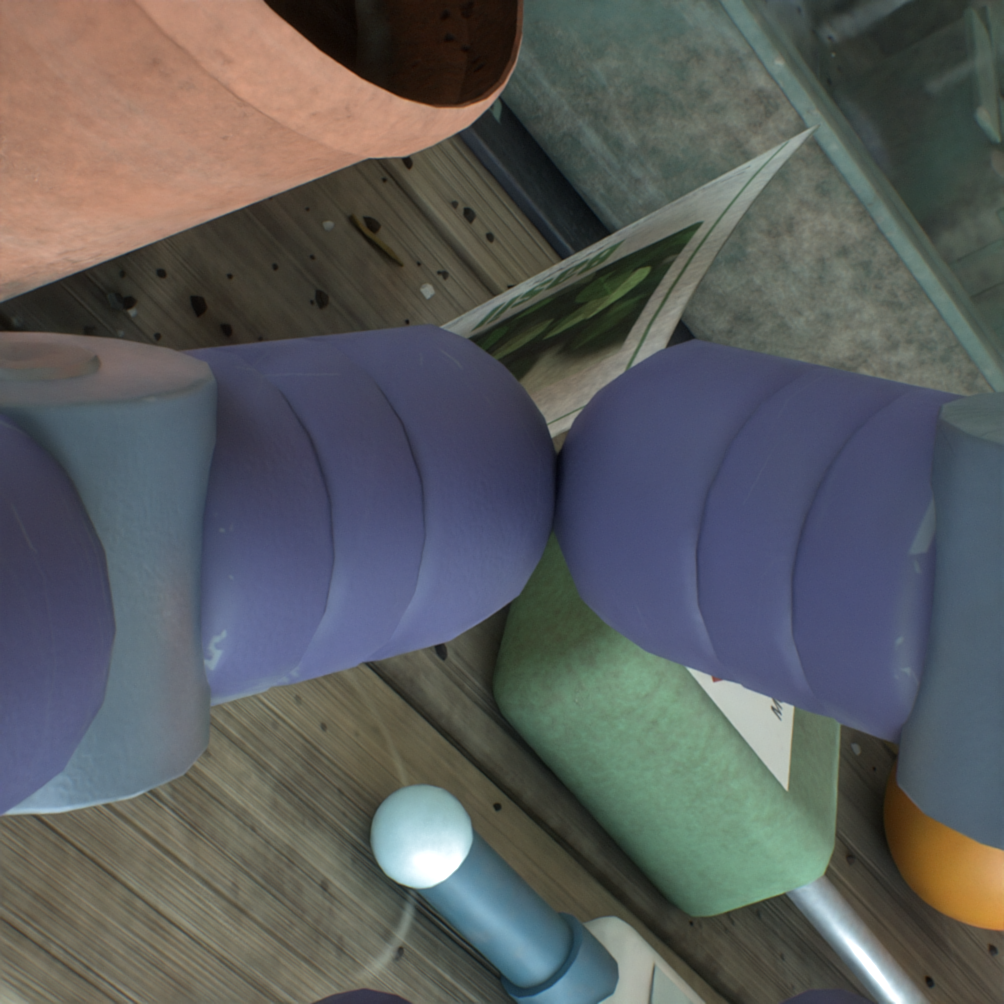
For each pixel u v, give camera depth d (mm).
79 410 87
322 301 337
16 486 83
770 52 391
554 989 297
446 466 106
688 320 455
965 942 469
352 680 304
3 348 96
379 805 297
